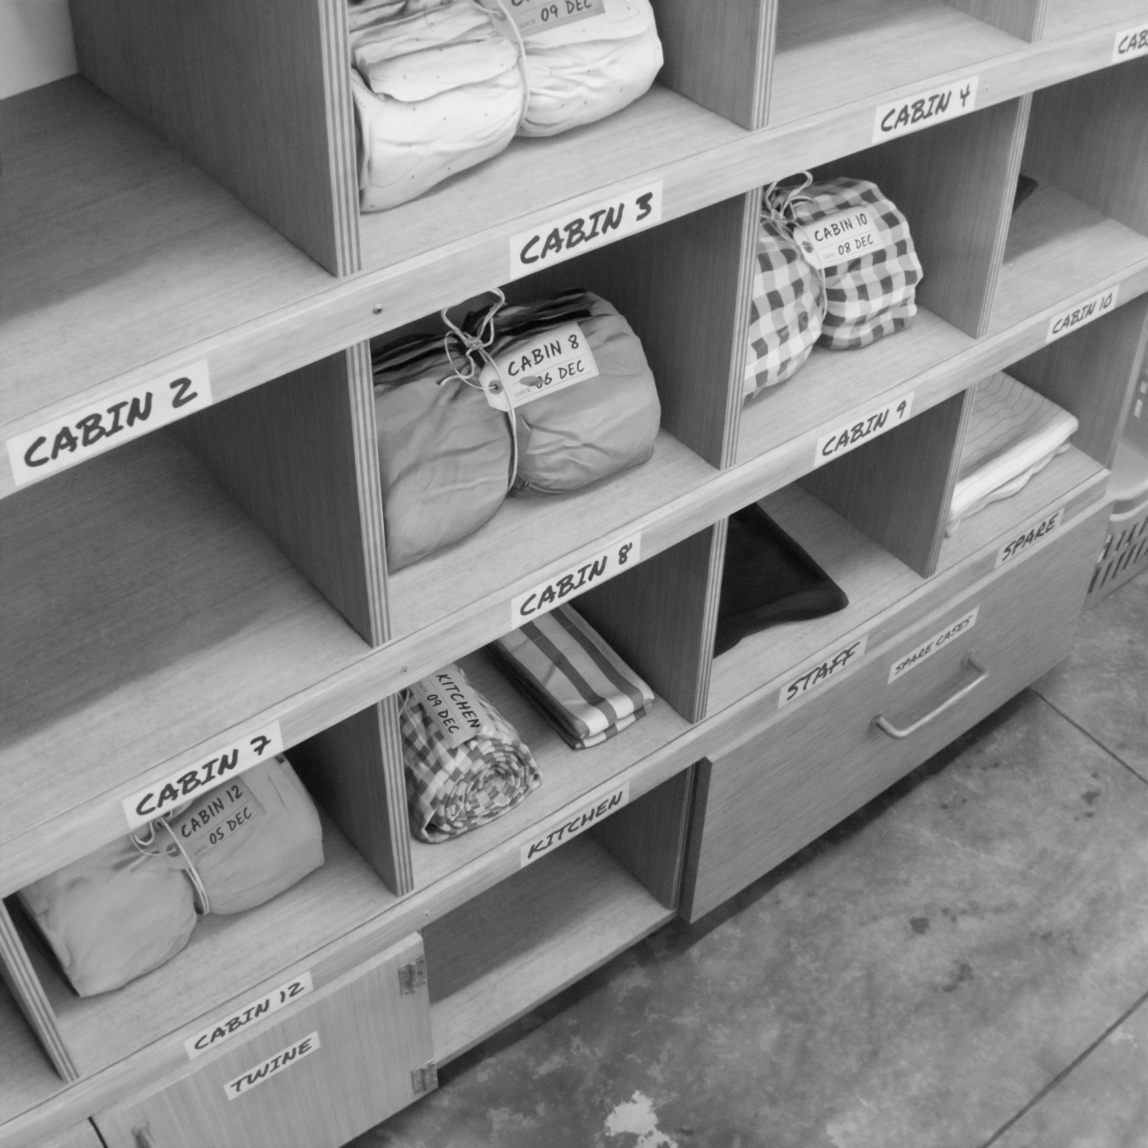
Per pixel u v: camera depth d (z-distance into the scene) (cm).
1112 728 204.5
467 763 134.1
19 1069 119.8
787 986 175.4
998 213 134.0
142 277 92.2
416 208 98.0
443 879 135.9
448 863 137.1
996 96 120.7
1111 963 176.2
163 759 104.9
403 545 116.0
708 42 106.1
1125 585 225.8
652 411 123.9
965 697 173.6
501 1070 167.2
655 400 123.8
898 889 185.4
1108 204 162.3
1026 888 185.0
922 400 140.0
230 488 125.0
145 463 128.6
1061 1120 160.7
